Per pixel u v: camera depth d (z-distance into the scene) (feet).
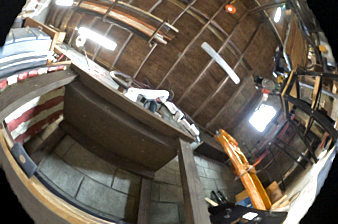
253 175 2.655
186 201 0.874
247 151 6.544
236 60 6.776
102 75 5.478
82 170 1.453
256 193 1.442
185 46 6.543
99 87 1.530
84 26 4.998
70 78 1.163
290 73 1.483
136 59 6.851
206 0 4.629
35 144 0.786
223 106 8.621
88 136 1.998
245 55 6.592
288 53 1.396
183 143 1.864
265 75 6.872
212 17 5.052
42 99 0.903
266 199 1.350
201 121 9.287
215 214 1.223
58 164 1.071
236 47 5.994
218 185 3.723
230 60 6.908
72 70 1.280
